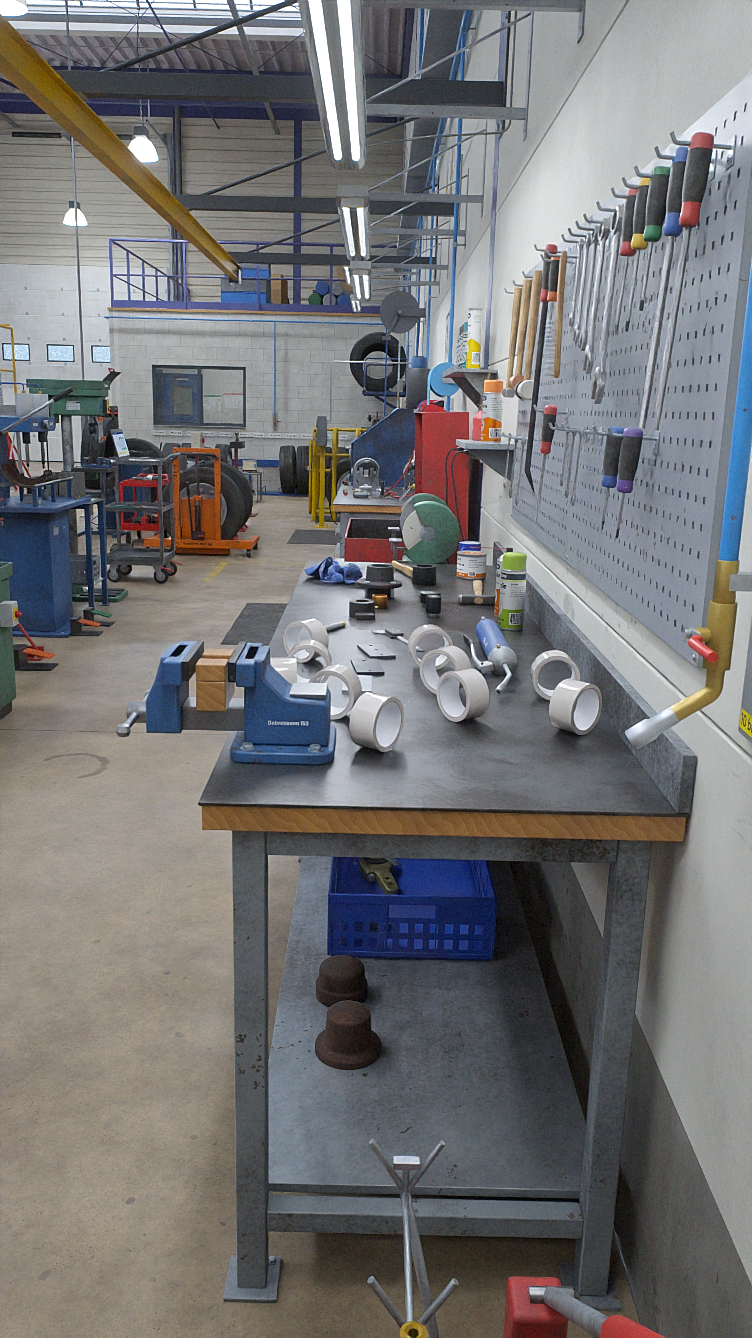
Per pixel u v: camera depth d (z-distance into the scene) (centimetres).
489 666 219.4
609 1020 157.9
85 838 347.4
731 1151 128.0
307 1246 180.8
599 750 173.3
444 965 240.2
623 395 186.9
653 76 177.5
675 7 165.0
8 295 2372.8
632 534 178.0
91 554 702.0
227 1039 239.3
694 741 146.4
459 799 149.9
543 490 272.4
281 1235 183.1
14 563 636.7
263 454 1746.5
